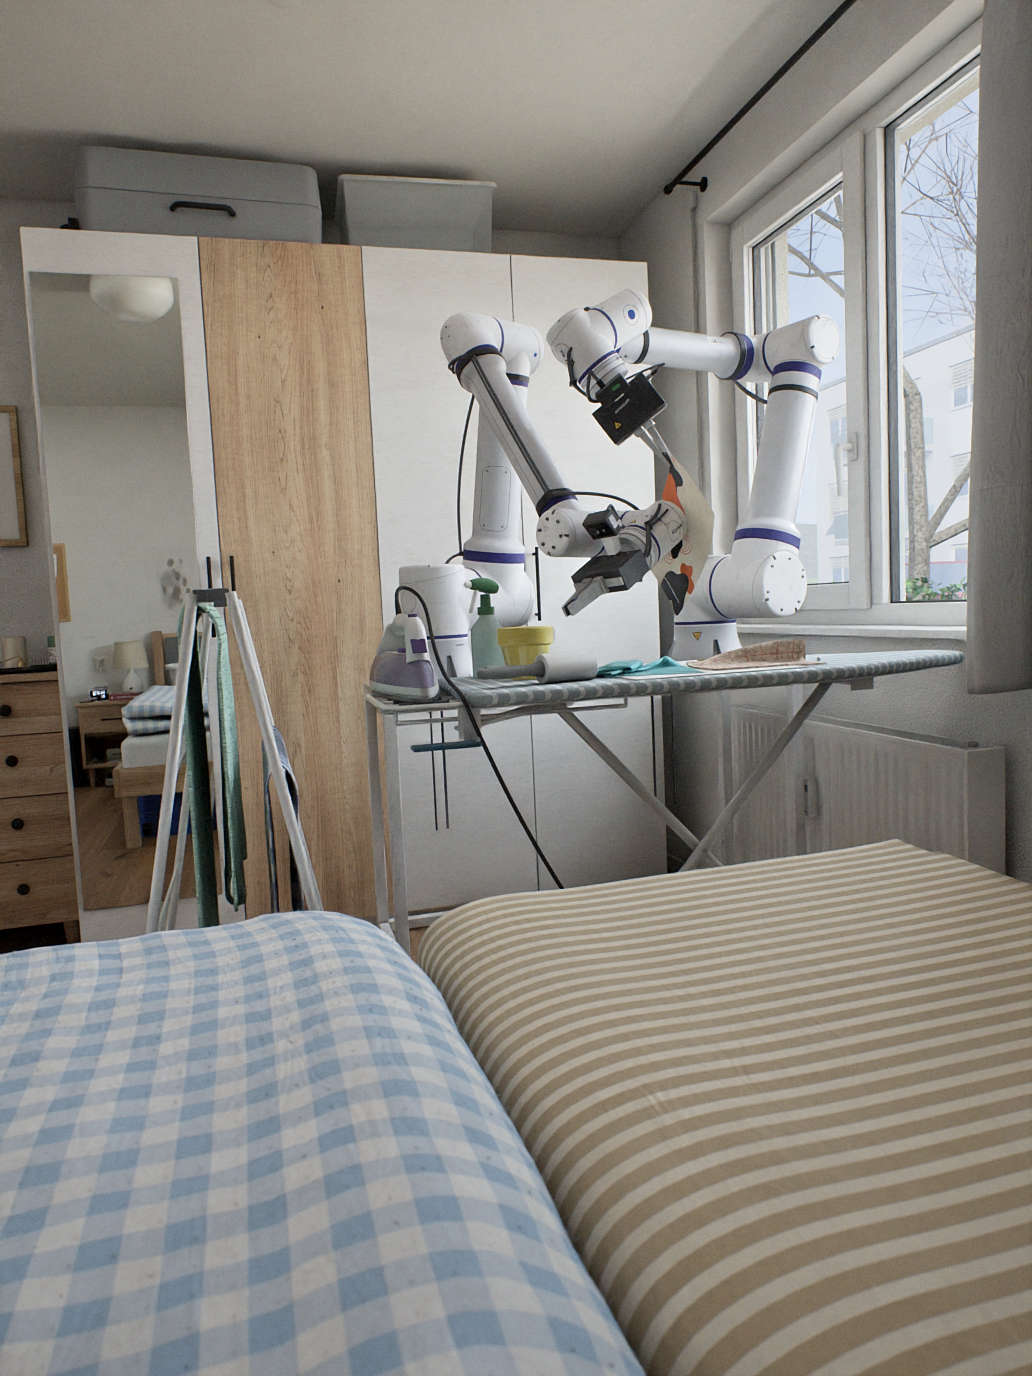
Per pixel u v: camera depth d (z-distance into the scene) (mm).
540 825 3021
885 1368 470
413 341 2809
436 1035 832
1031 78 1543
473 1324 468
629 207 3331
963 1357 471
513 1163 659
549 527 1924
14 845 2800
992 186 1591
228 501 2698
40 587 3138
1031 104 1547
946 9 1916
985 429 1627
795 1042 820
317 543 2773
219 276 2651
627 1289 579
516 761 2984
